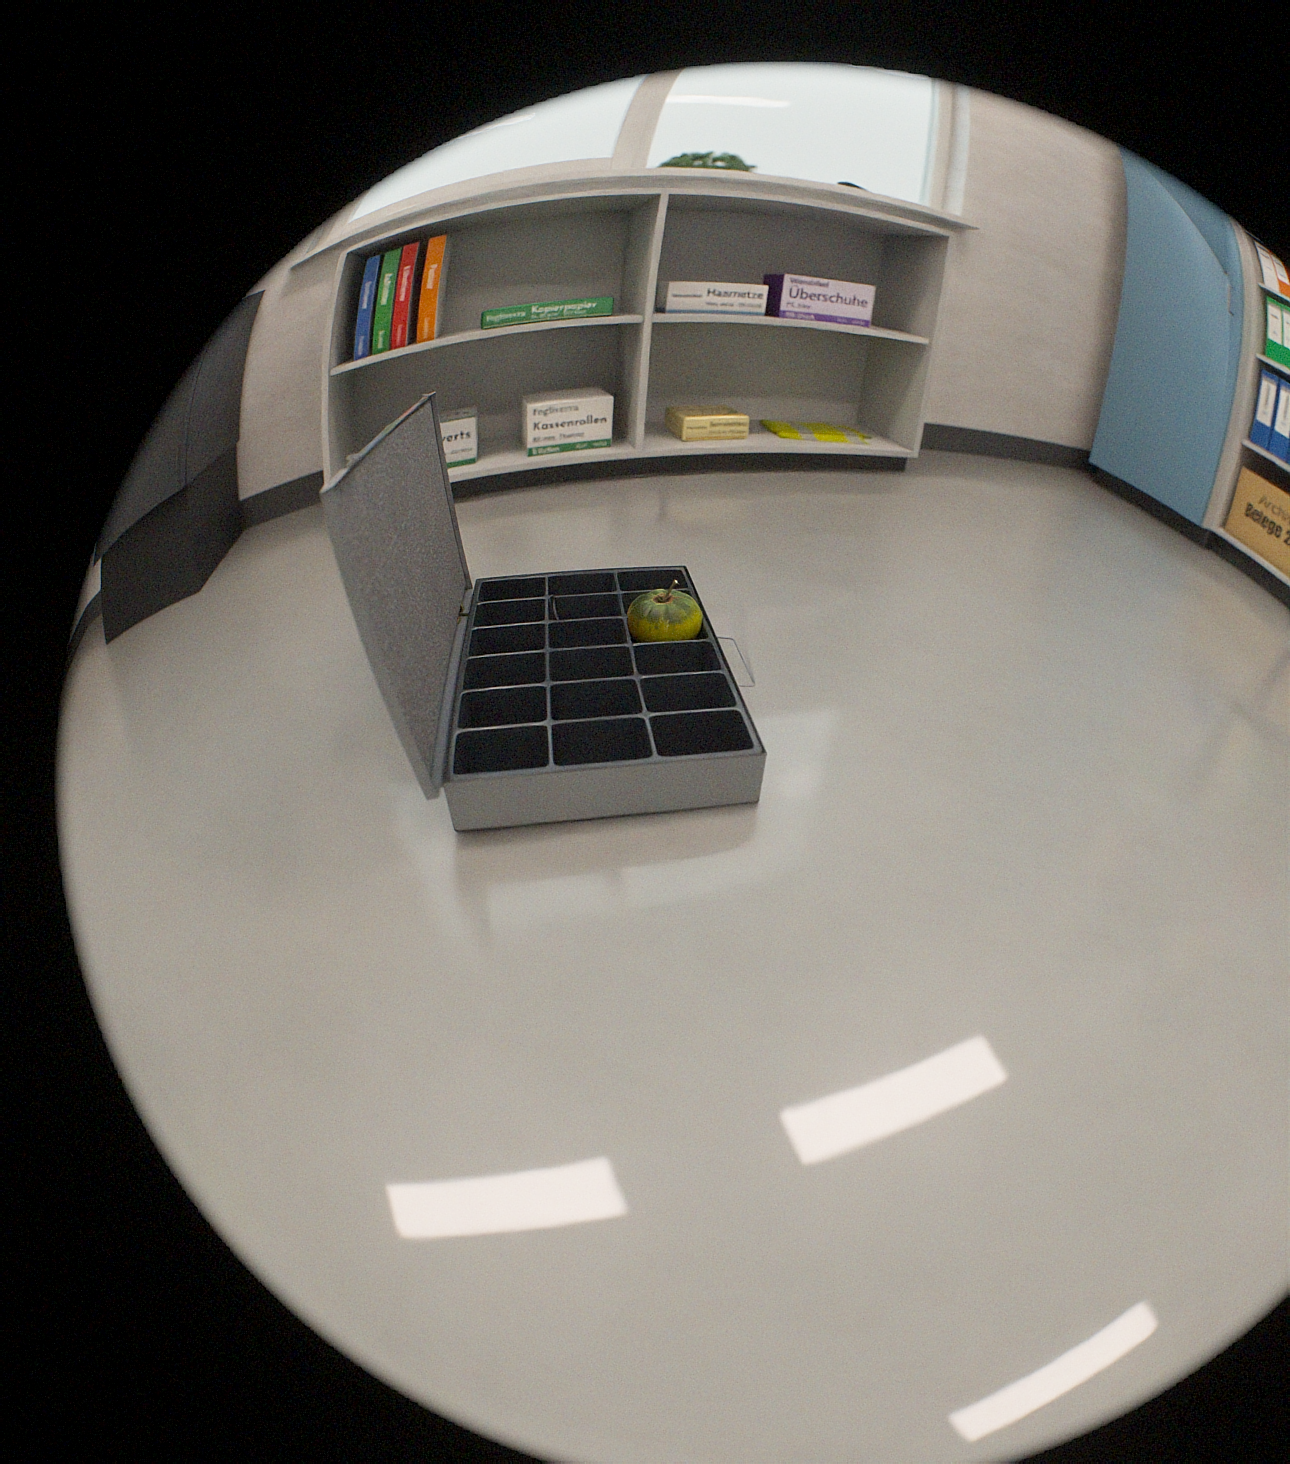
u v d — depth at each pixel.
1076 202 1.375
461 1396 0.210
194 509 0.879
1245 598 1.526
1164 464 1.790
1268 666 1.190
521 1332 0.287
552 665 0.756
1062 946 0.596
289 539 1.181
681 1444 0.226
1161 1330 0.282
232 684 0.756
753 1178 0.415
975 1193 0.412
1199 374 1.484
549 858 0.612
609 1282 0.337
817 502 1.427
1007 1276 0.356
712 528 1.243
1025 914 0.622
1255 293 1.071
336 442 1.104
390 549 0.516
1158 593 1.357
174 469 0.701
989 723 0.853
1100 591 1.281
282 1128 0.350
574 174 0.958
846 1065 0.492
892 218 1.131
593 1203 0.383
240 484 1.172
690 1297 0.337
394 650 0.512
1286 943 0.608
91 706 0.666
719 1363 0.296
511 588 0.883
